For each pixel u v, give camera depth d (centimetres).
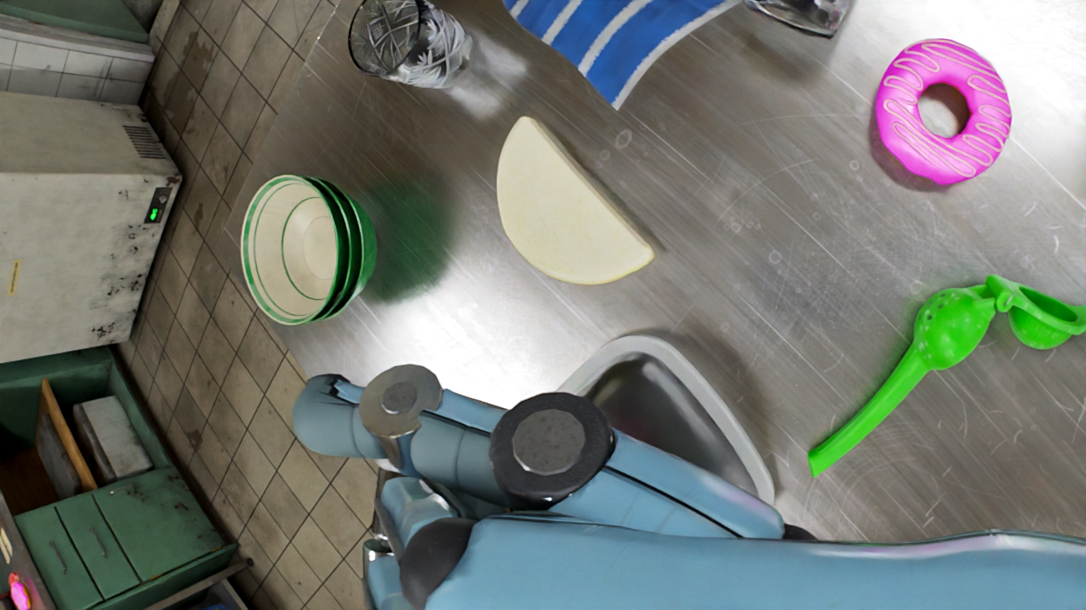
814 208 41.6
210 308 207.7
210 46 195.2
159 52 213.1
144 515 198.3
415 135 57.1
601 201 47.8
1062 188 32.5
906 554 7.1
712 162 44.8
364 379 63.7
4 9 161.9
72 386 228.0
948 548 7.0
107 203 180.4
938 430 38.7
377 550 14.6
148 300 231.0
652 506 8.9
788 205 42.5
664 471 9.4
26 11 167.6
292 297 58.5
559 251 49.9
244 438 207.1
